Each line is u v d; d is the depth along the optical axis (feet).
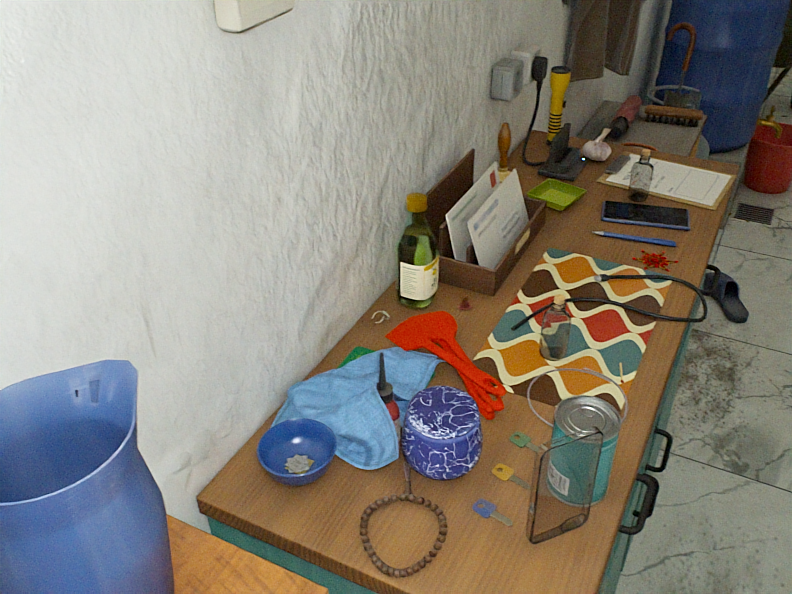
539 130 6.163
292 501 2.955
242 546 3.092
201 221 2.624
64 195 2.076
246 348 3.078
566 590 2.628
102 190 2.192
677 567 5.950
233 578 2.231
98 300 2.286
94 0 2.008
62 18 1.936
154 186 2.377
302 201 3.175
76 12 1.968
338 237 3.543
